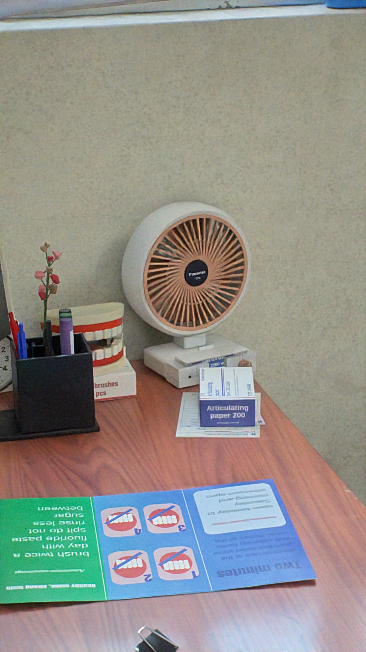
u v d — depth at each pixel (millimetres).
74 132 1871
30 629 1295
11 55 1817
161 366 1899
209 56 1885
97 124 1875
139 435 1722
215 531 1470
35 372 1696
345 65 1939
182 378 1862
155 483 1589
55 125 1861
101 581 1376
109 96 1867
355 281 2050
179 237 1881
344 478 2153
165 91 1885
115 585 1368
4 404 1829
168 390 1865
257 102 1923
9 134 1849
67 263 1927
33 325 1943
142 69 1867
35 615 1318
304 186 1981
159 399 1834
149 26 1851
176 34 1864
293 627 1288
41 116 1852
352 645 1257
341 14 1915
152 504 1536
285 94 1930
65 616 1315
